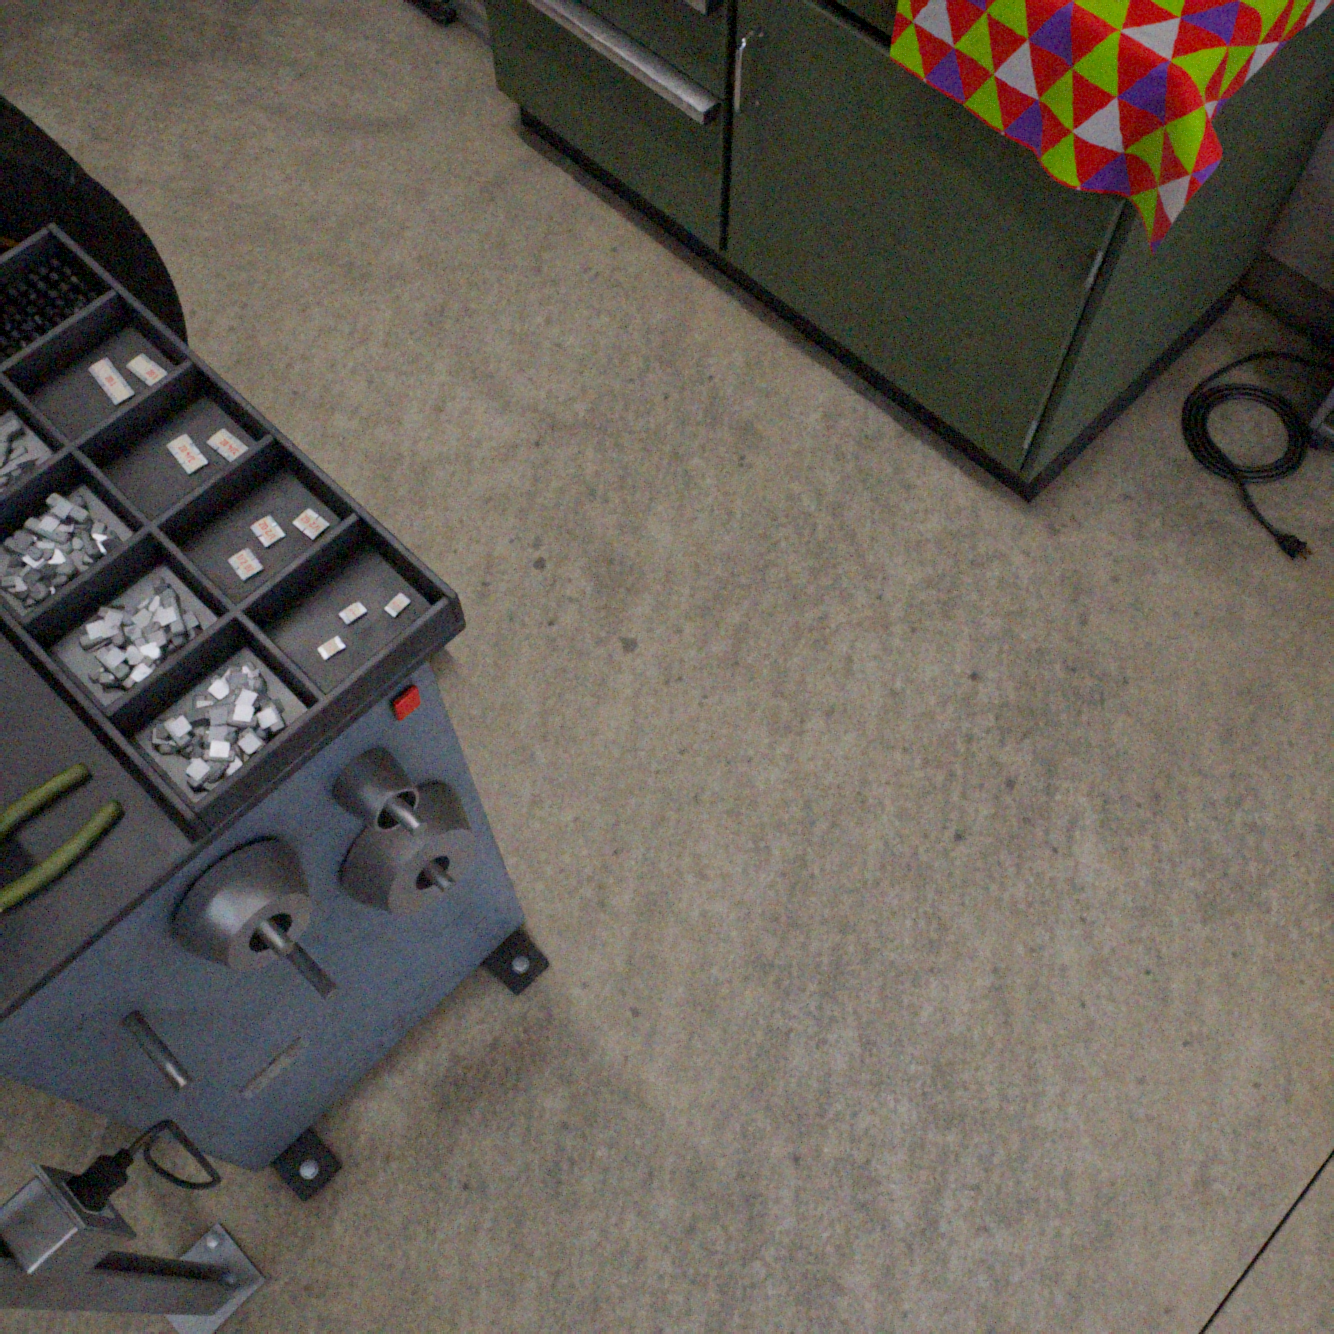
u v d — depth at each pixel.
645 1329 1.642
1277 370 2.255
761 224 2.059
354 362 2.259
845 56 1.693
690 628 2.048
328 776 1.125
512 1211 1.698
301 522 1.110
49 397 1.168
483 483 2.158
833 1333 1.640
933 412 2.063
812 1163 1.723
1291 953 1.838
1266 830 1.913
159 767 1.023
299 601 1.083
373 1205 1.701
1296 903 1.868
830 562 2.097
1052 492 2.152
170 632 1.059
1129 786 1.941
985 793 1.936
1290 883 1.880
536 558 2.100
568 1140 1.734
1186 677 2.014
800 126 1.843
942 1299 1.656
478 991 1.815
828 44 1.700
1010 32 1.440
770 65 1.804
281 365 2.257
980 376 1.923
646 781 1.943
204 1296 1.561
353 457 2.179
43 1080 1.102
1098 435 2.191
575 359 2.263
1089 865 1.891
